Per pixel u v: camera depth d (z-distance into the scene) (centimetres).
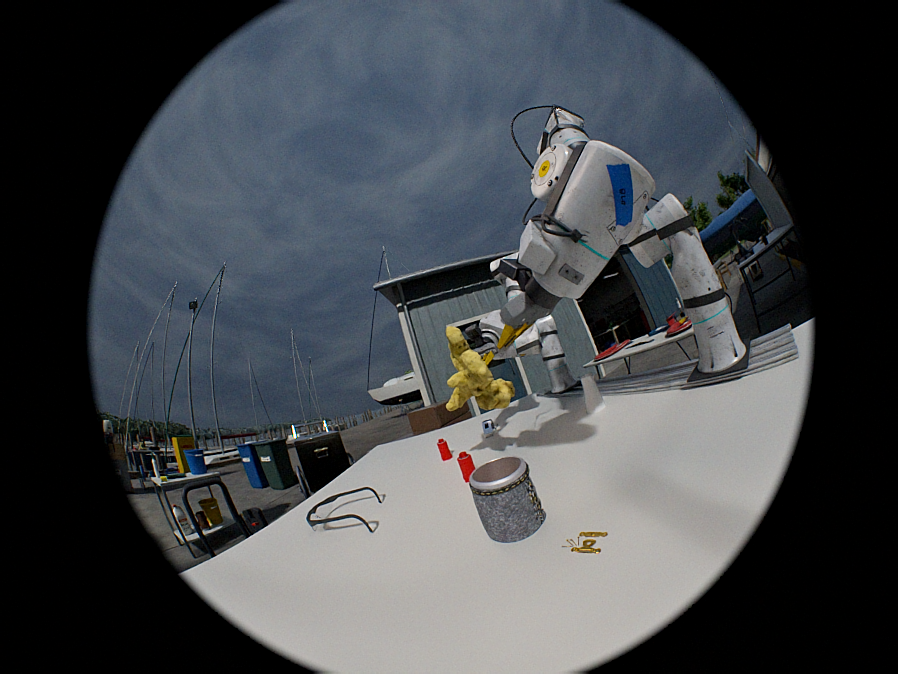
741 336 72.2
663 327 127.3
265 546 13.9
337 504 40.2
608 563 7.3
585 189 15.5
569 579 8.0
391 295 491.0
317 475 155.2
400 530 27.1
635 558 5.6
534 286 27.7
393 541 23.5
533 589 8.6
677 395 28.3
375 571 15.1
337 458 179.4
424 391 340.9
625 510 13.3
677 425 20.3
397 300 386.2
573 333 391.1
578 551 11.4
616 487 18.7
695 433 14.5
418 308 384.9
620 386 59.4
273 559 11.2
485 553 17.4
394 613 7.2
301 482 139.8
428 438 111.9
